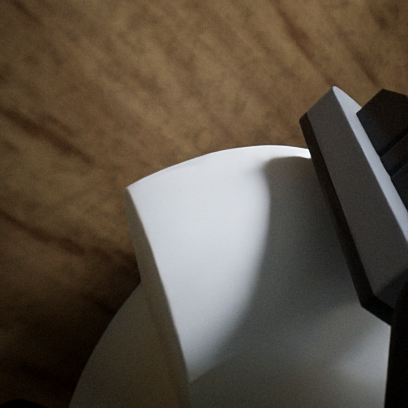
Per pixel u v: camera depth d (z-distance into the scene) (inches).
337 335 2.91
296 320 2.74
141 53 3.83
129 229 4.17
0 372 4.09
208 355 2.57
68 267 4.06
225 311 2.60
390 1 4.52
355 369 3.08
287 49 4.27
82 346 4.29
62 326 4.18
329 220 2.98
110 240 4.13
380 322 3.03
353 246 2.24
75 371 4.33
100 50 3.72
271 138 4.43
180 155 4.16
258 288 2.67
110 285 4.24
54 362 4.23
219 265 2.68
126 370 3.83
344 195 2.47
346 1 4.35
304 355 2.86
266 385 2.82
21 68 3.56
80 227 4.01
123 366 3.87
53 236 3.95
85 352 4.31
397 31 4.63
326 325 2.85
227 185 3.07
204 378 2.61
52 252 3.99
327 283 2.80
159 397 3.51
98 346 4.15
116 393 3.77
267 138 4.42
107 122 3.87
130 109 3.91
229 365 2.65
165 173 3.33
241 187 3.05
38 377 4.22
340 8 4.35
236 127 4.28
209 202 2.94
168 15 3.83
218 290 2.63
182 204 2.95
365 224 2.26
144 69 3.87
